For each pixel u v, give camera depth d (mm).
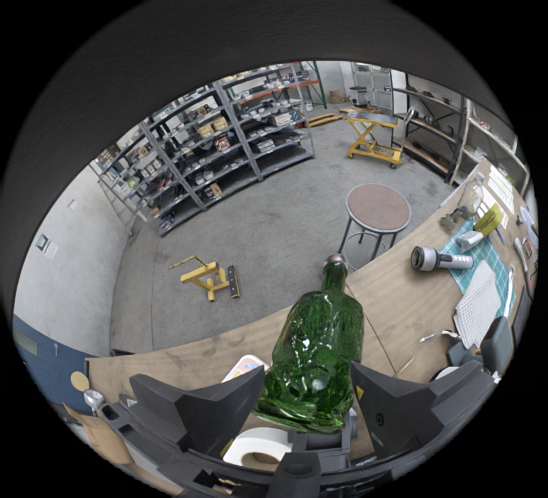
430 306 205
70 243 1389
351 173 1797
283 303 1207
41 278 631
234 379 69
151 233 2611
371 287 283
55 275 931
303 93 4098
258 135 1752
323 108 4062
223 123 1532
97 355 1093
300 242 1476
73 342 804
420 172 1436
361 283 296
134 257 2400
